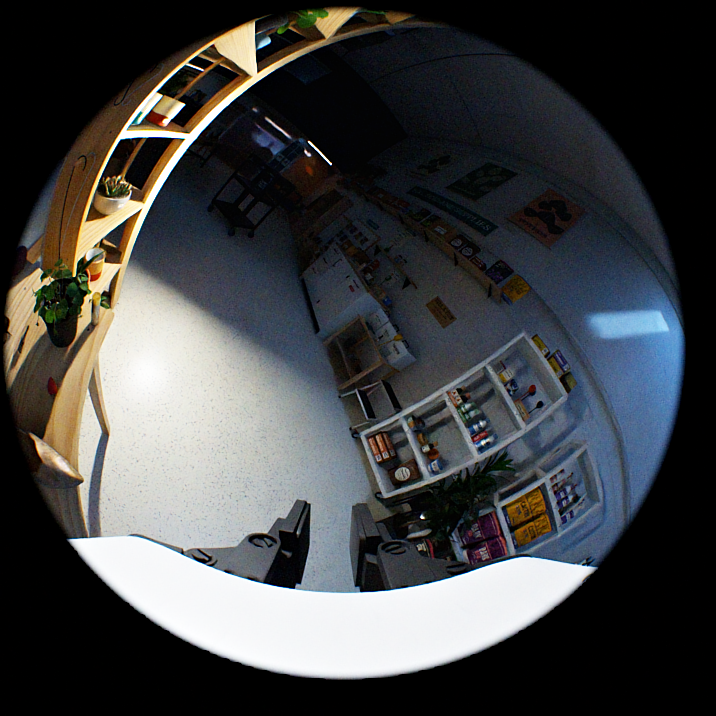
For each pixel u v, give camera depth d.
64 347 0.124
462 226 2.506
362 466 1.786
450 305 2.306
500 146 2.173
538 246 1.708
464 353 2.035
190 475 0.693
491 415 1.649
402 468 1.731
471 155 2.774
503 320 1.855
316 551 0.849
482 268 2.006
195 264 1.554
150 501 0.438
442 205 2.836
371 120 4.027
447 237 2.379
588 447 0.652
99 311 0.201
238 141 4.345
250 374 1.460
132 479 0.432
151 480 0.511
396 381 2.416
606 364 0.913
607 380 0.867
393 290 2.897
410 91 2.315
